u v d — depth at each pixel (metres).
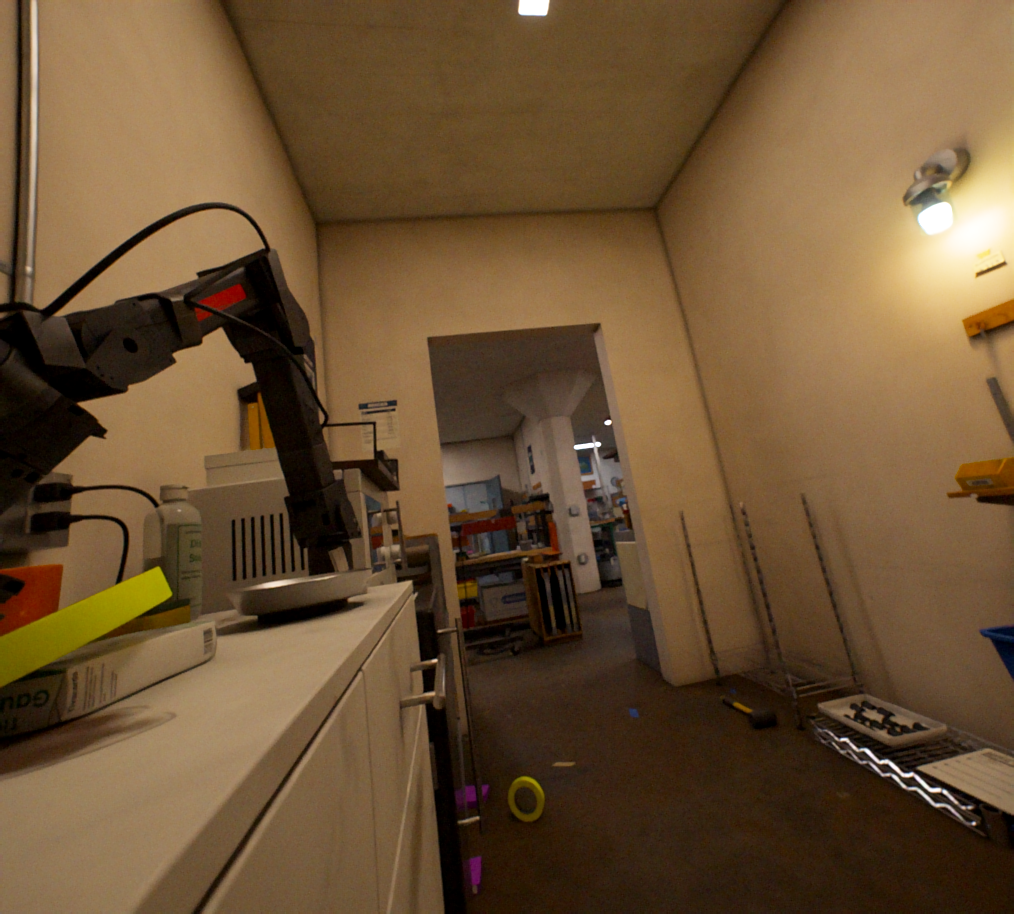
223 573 0.782
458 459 9.874
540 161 2.640
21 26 0.775
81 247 0.819
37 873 0.103
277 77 1.970
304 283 2.387
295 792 0.162
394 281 2.827
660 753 1.843
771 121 2.131
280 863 0.146
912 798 1.429
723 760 1.731
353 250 2.840
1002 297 1.387
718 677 2.425
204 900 0.111
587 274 3.016
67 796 0.137
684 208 2.874
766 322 2.305
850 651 1.969
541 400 6.546
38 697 0.212
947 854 1.229
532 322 2.883
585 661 3.187
